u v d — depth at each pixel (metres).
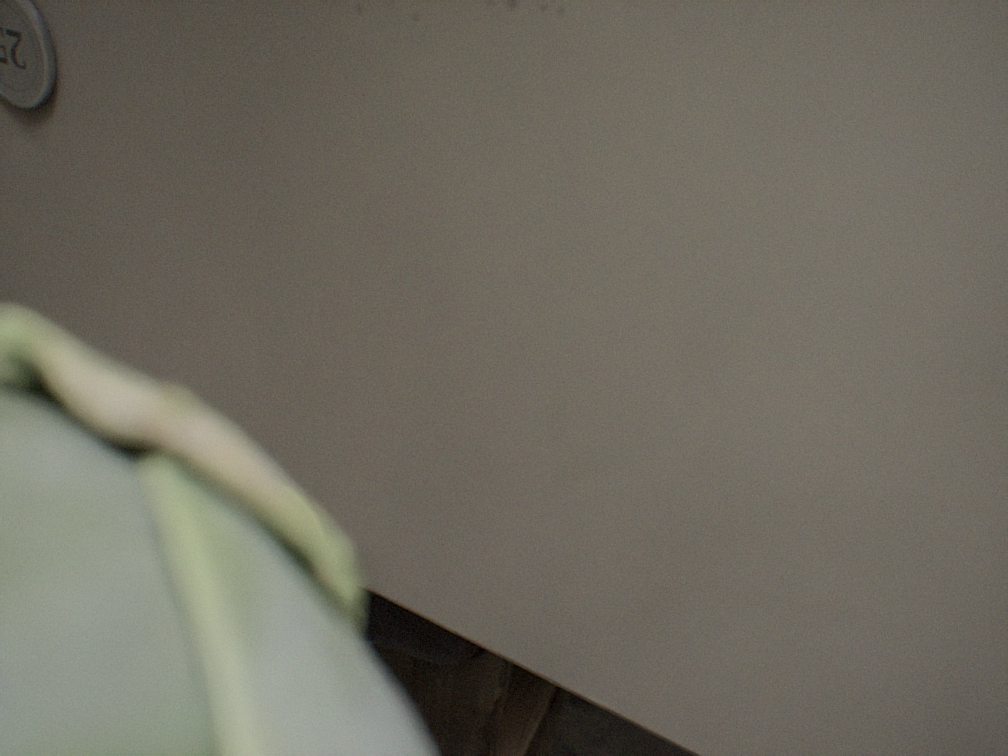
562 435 0.134
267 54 0.127
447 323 0.135
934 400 0.103
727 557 0.130
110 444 0.051
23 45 0.149
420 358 0.141
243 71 0.131
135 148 0.150
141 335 0.175
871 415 0.108
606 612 0.148
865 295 0.101
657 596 0.140
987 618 0.114
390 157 0.125
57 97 0.154
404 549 0.167
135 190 0.155
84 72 0.147
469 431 0.143
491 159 0.117
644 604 0.143
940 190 0.092
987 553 0.109
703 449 0.123
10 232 0.180
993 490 0.105
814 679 0.133
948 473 0.107
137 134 0.148
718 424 0.119
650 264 0.113
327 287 0.143
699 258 0.109
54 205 0.169
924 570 0.115
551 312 0.124
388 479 0.159
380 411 0.152
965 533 0.109
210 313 0.161
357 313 0.143
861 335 0.104
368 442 0.157
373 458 0.158
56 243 0.174
